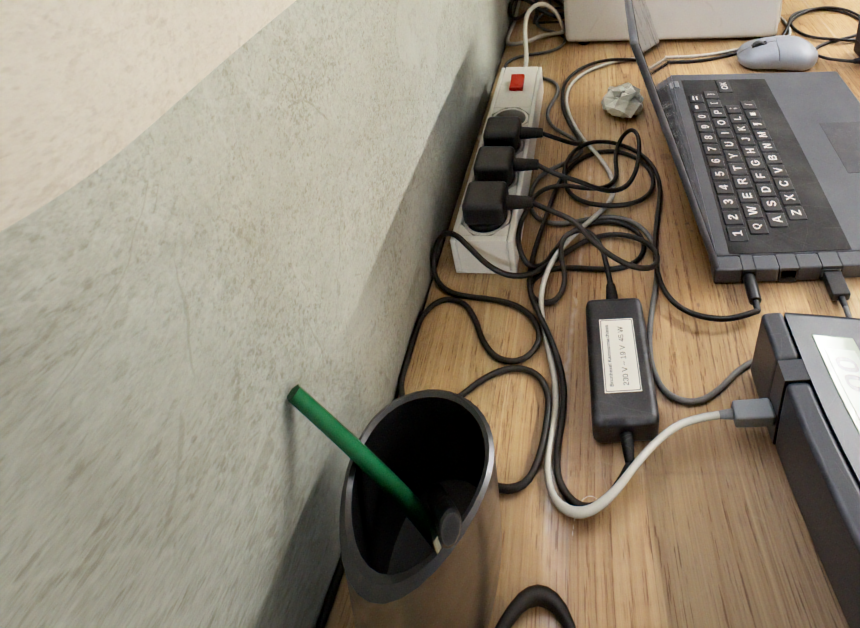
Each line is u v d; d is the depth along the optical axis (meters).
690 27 0.870
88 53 0.167
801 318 0.364
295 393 0.263
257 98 0.259
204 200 0.217
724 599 0.305
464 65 0.654
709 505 0.329
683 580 0.308
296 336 0.278
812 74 0.738
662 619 0.300
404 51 0.457
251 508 0.247
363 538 0.282
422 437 0.324
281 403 0.261
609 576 0.309
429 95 0.519
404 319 0.435
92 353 0.173
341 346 0.326
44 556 0.179
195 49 0.217
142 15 0.189
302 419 0.278
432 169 0.522
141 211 0.185
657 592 0.305
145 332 0.187
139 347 0.186
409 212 0.458
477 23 0.729
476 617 0.285
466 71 0.663
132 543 0.200
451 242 0.491
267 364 0.251
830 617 0.306
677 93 0.720
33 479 0.170
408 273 0.450
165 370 0.196
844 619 0.307
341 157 0.342
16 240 0.153
